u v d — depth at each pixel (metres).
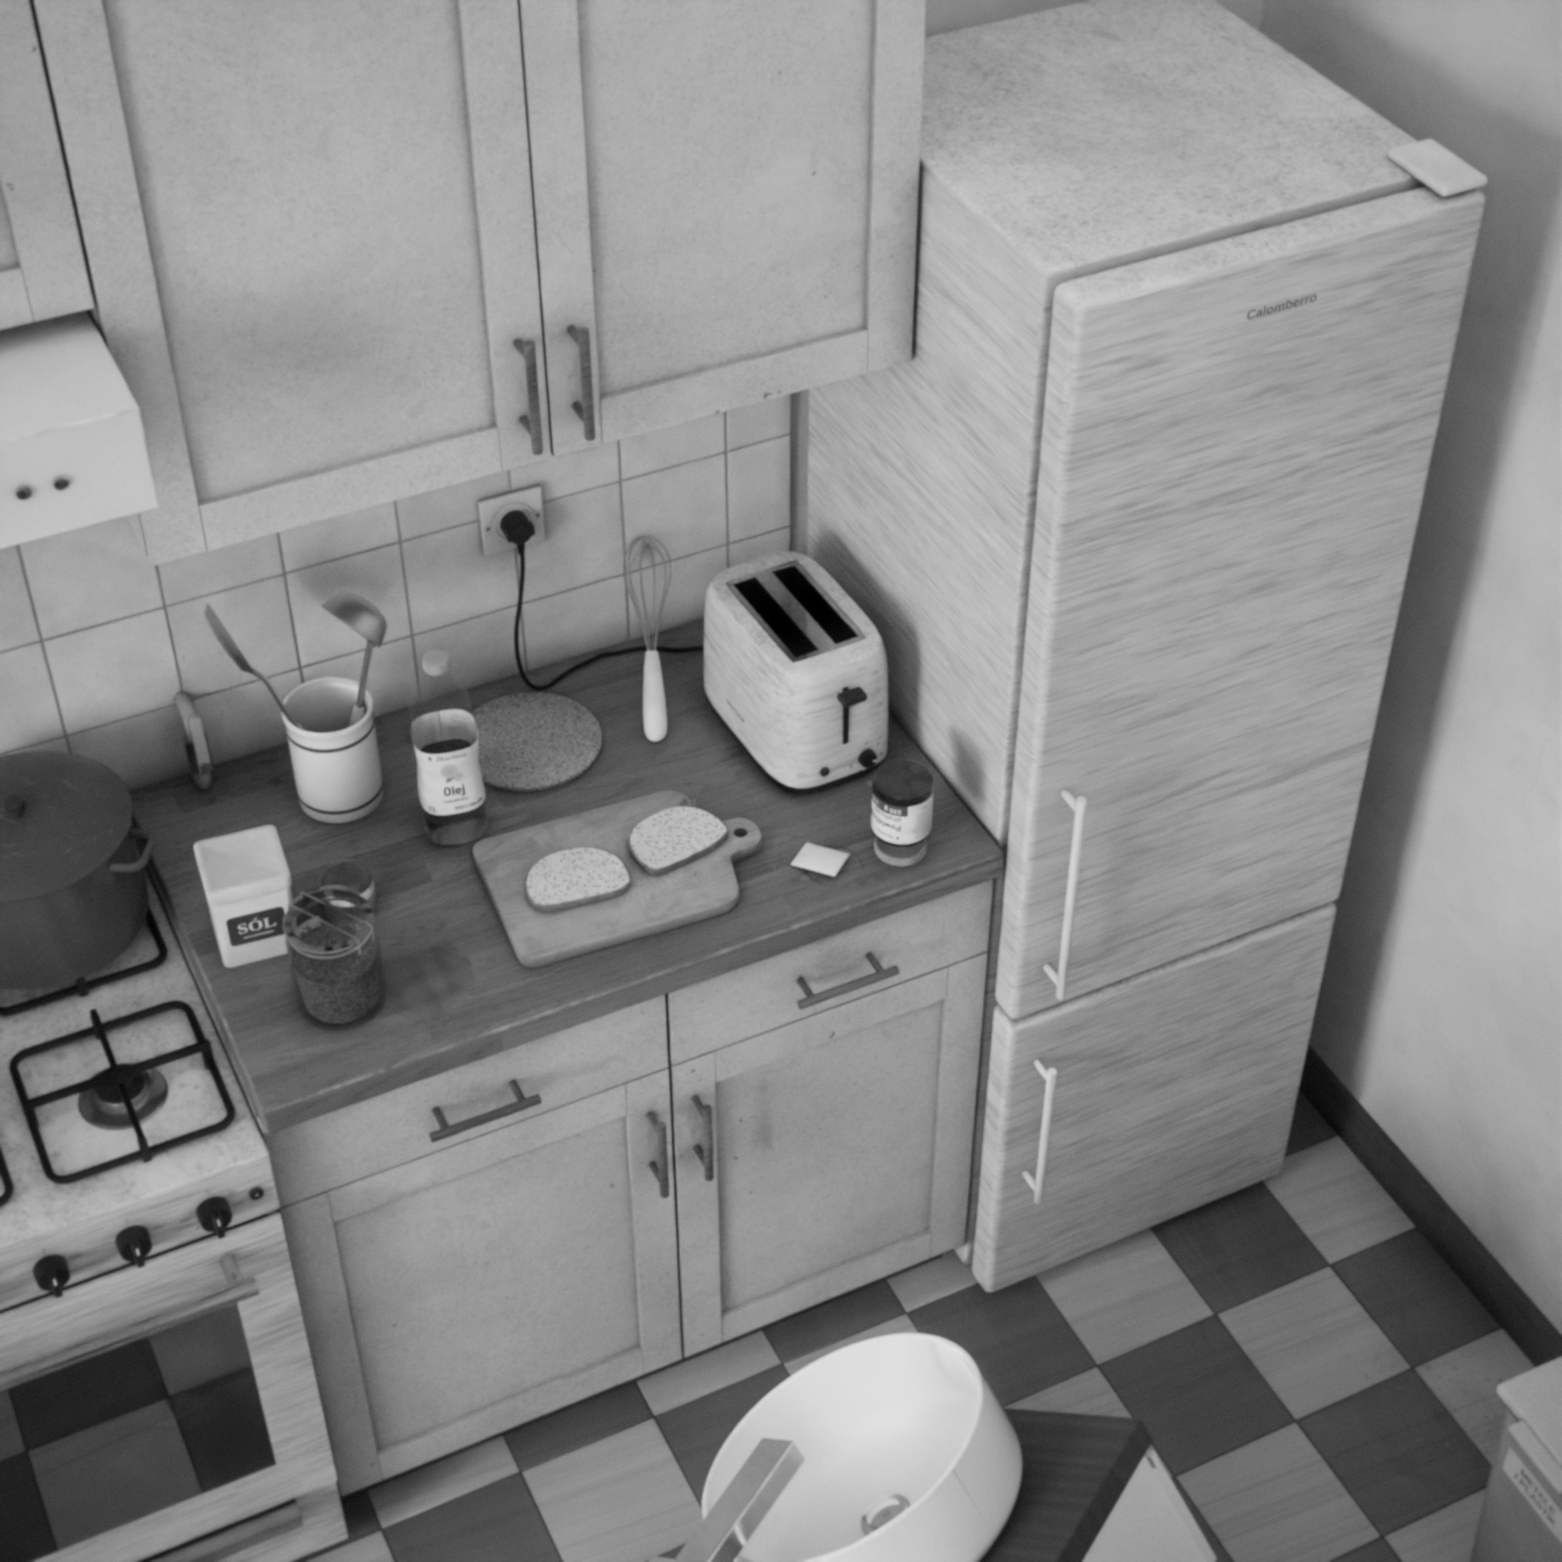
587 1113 3.020
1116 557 2.748
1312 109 2.801
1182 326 2.577
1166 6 3.003
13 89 2.203
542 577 3.231
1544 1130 3.371
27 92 2.210
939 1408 3.091
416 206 2.464
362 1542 3.342
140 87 2.262
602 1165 3.109
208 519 2.569
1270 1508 3.378
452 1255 3.084
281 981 2.886
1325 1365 3.551
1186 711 2.971
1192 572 2.821
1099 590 2.769
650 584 3.322
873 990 3.125
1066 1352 3.569
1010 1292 3.647
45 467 2.279
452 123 2.426
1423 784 3.389
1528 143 2.816
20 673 2.960
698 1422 3.482
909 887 3.004
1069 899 3.024
